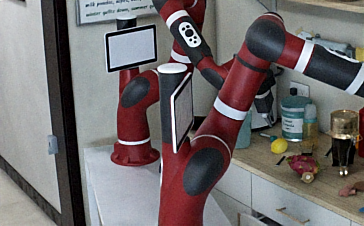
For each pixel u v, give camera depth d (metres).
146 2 3.218
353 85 1.816
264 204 2.532
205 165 1.877
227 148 1.970
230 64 2.390
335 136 2.374
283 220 2.447
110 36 2.650
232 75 2.045
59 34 2.978
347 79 1.815
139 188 2.518
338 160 2.537
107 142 3.201
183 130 1.904
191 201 1.882
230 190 2.712
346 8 2.434
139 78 2.691
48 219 3.932
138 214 2.302
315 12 2.865
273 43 1.822
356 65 1.827
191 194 1.874
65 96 3.031
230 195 2.716
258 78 2.036
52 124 3.169
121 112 2.714
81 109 3.100
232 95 2.035
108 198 2.433
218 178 1.919
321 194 2.296
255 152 2.709
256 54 1.854
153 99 2.700
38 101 3.818
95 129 3.155
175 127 1.802
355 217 2.124
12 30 4.049
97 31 3.100
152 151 2.857
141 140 2.764
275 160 2.618
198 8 2.660
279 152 2.665
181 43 2.457
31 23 3.736
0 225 3.840
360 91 1.823
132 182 2.574
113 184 2.557
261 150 2.728
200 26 2.709
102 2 3.083
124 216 2.288
